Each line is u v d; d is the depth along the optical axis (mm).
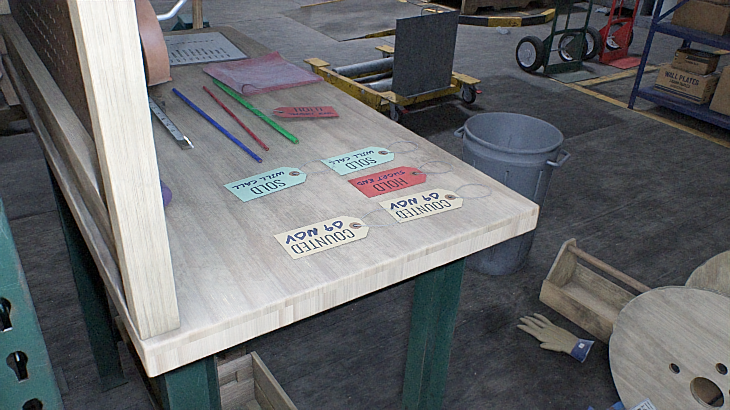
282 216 743
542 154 1944
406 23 3287
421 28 3374
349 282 651
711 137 3436
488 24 5462
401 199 792
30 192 2565
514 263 2189
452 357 1831
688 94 3583
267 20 5309
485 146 1959
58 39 730
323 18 5390
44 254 2189
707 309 1305
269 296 610
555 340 1877
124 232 488
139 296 523
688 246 2431
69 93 767
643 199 2758
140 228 494
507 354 1851
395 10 5602
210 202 765
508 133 2225
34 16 874
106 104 435
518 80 4170
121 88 436
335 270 652
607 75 4363
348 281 650
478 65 4435
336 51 4581
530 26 5559
